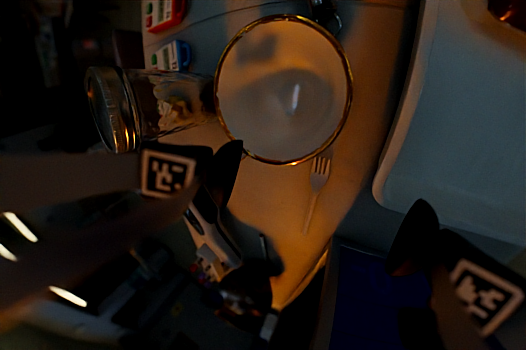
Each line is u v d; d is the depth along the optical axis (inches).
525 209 2.42
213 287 187.76
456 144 3.55
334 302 4.92
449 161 3.89
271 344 13.34
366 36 3.55
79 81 95.95
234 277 11.51
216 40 5.48
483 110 2.60
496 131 2.55
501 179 2.89
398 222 6.07
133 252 29.60
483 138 2.91
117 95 2.48
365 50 3.80
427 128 3.89
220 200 2.59
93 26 46.26
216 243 10.25
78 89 101.66
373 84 4.23
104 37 46.50
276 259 11.93
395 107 4.24
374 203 6.22
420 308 4.18
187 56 5.97
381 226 6.57
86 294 132.30
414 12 2.52
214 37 5.44
